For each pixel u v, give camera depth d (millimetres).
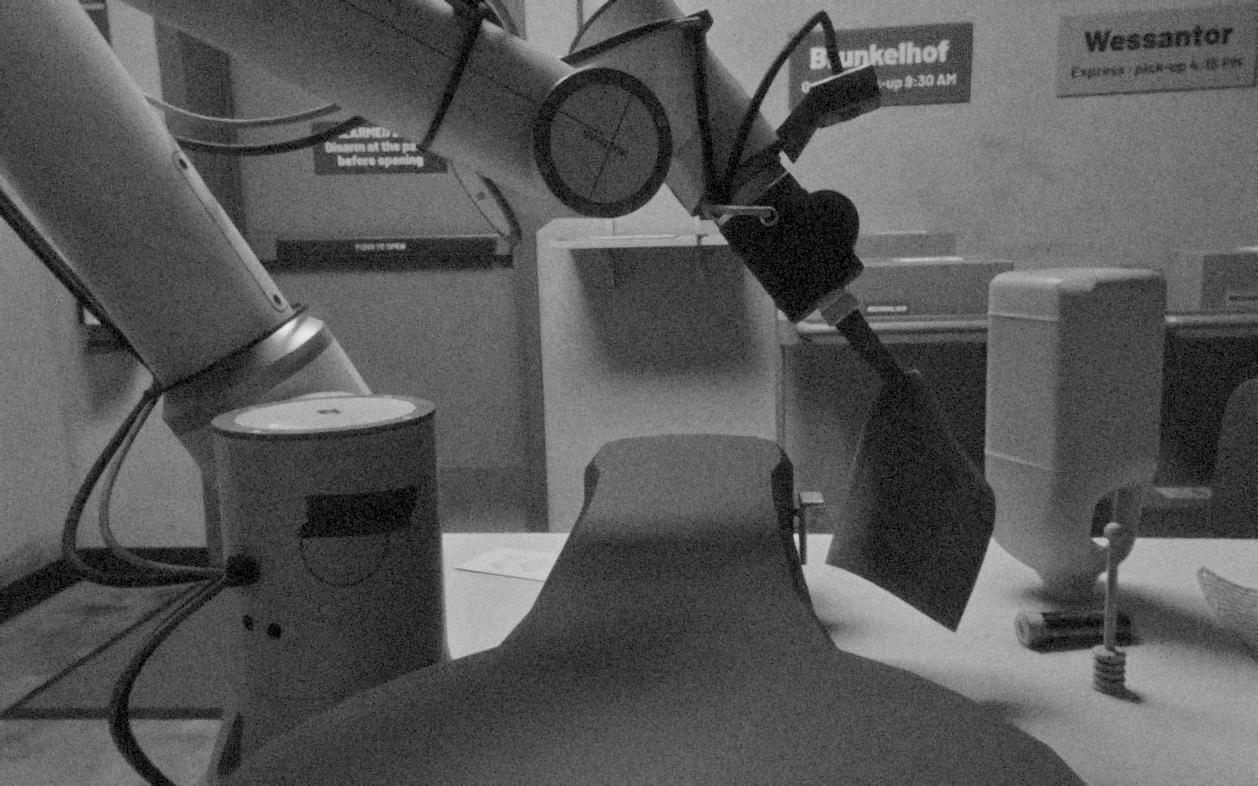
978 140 3074
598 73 604
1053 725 696
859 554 736
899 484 740
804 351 3216
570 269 3247
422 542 611
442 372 3597
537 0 3134
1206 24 2966
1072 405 836
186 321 682
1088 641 823
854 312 736
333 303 3597
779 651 496
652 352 3262
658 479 812
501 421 3604
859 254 2732
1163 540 1056
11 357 3243
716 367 3250
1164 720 701
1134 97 3018
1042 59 3025
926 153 3093
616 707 445
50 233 677
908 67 3055
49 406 3404
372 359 3614
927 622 864
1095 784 627
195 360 689
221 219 704
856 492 758
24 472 3292
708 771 394
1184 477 3165
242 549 588
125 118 665
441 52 581
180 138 726
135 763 573
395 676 603
